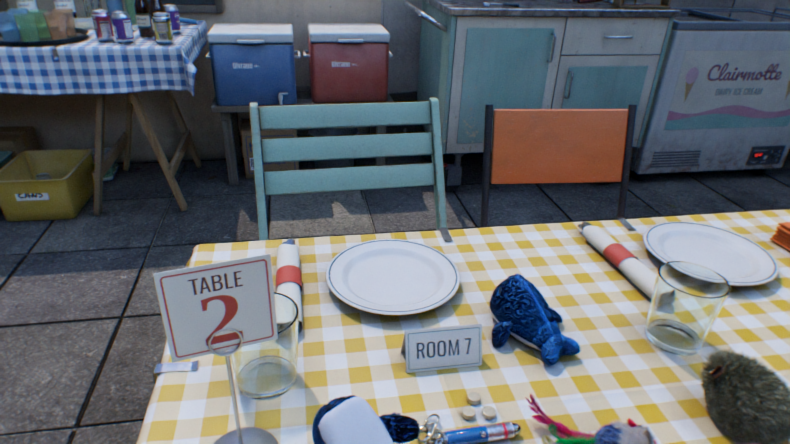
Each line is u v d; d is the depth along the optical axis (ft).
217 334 1.439
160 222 7.991
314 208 8.512
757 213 3.286
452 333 2.033
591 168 4.672
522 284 2.173
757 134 9.607
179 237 7.608
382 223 8.147
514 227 3.038
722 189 9.634
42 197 7.721
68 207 7.865
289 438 1.754
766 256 2.740
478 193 9.184
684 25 8.401
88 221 7.935
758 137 9.641
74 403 4.953
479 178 9.745
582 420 1.855
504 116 4.486
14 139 8.576
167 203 8.520
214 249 2.746
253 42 8.041
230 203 8.581
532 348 2.168
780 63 9.003
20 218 7.835
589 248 2.875
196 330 1.409
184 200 8.309
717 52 8.713
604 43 8.182
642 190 9.493
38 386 5.117
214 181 9.290
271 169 9.423
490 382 1.999
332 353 2.108
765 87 9.174
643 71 8.500
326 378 1.991
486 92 8.224
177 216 8.151
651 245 2.802
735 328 2.318
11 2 8.484
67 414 4.840
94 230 7.710
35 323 5.924
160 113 9.667
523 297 2.153
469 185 9.462
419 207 8.654
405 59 9.946
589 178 4.692
